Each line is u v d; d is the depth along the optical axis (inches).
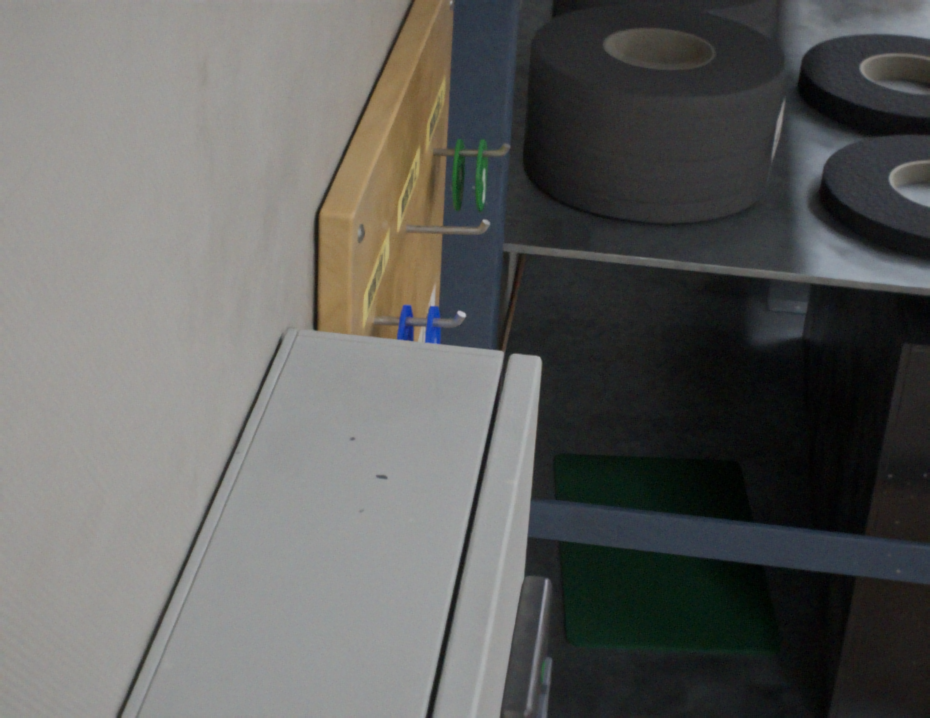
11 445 15.12
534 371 25.75
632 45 49.95
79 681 17.92
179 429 20.91
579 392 70.24
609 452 66.78
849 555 48.41
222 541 22.02
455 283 45.13
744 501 64.26
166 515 20.73
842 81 54.59
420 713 19.58
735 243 46.86
